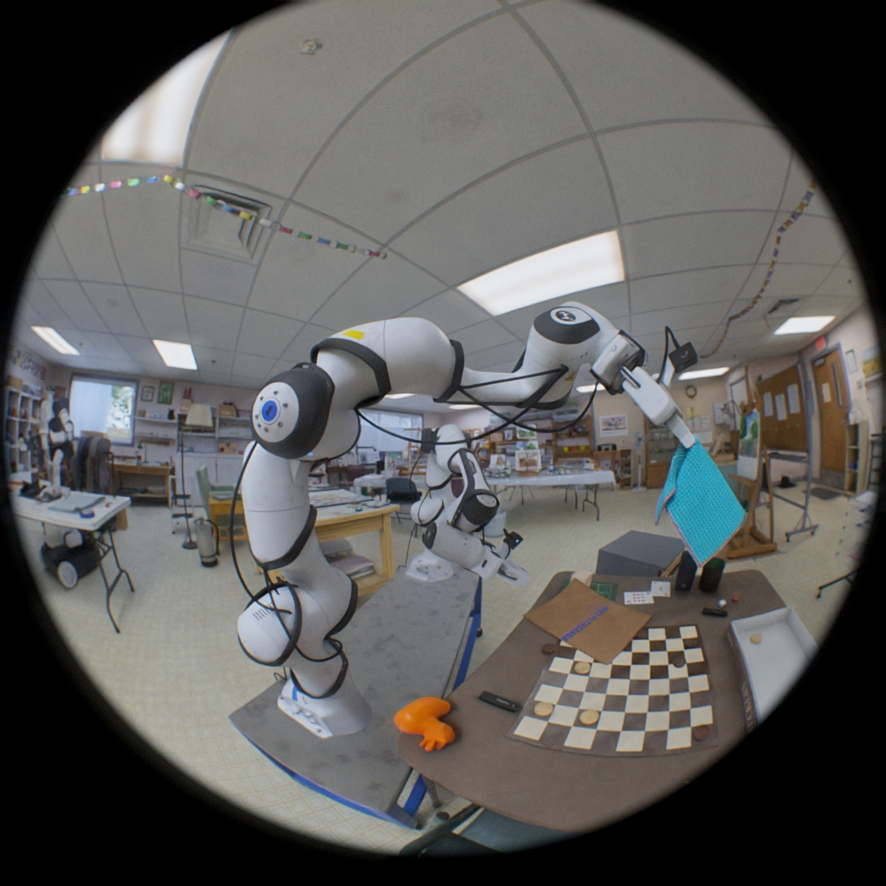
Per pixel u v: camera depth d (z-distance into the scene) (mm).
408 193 837
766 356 1679
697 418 3614
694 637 192
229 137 265
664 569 510
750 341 1510
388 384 312
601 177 611
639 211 721
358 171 673
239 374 3140
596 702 167
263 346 2314
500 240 1163
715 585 284
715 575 294
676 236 767
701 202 454
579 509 3618
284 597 253
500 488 6338
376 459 6308
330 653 270
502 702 222
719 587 282
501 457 6220
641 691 145
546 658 323
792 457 708
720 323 1443
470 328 2332
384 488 3685
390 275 1478
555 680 253
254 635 171
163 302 1019
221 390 3601
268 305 1582
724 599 230
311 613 258
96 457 727
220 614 833
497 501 618
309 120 359
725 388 3101
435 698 218
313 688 212
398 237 1134
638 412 4625
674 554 560
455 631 603
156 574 808
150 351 1619
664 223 722
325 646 286
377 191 804
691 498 203
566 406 5661
